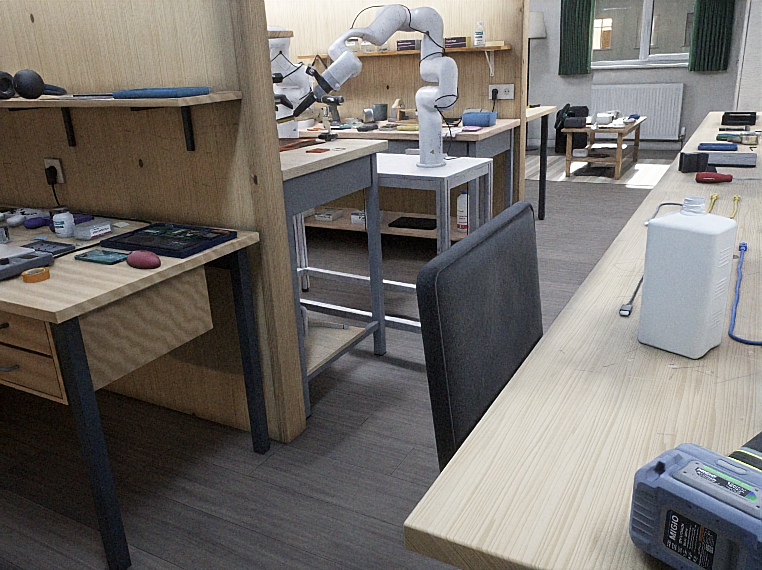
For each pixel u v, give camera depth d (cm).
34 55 221.5
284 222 203.2
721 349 90.2
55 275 163.7
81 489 202.4
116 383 258.6
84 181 229.4
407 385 254.8
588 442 70.9
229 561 170.4
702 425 72.9
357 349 287.7
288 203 209.6
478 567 57.4
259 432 212.4
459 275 84.1
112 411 246.9
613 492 62.9
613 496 62.3
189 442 224.3
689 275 85.0
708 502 48.5
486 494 63.5
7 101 197.2
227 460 213.2
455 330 82.9
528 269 108.9
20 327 153.5
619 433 72.2
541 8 767.1
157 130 204.6
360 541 175.0
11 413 249.2
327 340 255.1
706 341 87.0
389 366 270.8
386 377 261.8
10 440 231.1
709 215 85.3
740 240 136.8
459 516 60.7
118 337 164.4
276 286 203.7
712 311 86.1
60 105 186.2
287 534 178.9
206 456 215.9
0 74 201.3
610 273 121.5
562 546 56.5
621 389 81.2
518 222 104.7
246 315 199.0
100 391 262.4
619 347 92.3
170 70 194.4
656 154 723.6
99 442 157.1
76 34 208.7
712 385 81.1
